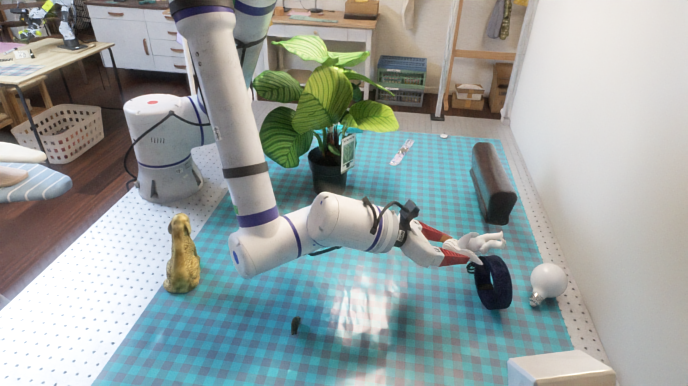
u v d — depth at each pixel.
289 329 0.945
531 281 1.038
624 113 0.937
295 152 1.220
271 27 4.125
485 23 4.354
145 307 0.989
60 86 4.675
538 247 1.206
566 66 1.301
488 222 1.202
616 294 0.896
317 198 0.883
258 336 0.928
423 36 4.508
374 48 4.564
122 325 0.945
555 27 1.435
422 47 4.567
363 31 4.014
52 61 3.053
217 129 0.849
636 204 0.856
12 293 2.197
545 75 1.485
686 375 0.676
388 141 1.737
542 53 1.543
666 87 0.799
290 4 4.546
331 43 4.691
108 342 0.908
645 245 0.813
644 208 0.828
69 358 0.875
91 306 0.988
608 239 0.950
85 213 2.775
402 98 4.428
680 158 0.739
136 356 0.881
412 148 1.690
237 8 0.935
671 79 0.787
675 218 0.737
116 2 4.406
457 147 1.707
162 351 0.892
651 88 0.846
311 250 0.954
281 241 0.900
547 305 1.023
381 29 4.536
